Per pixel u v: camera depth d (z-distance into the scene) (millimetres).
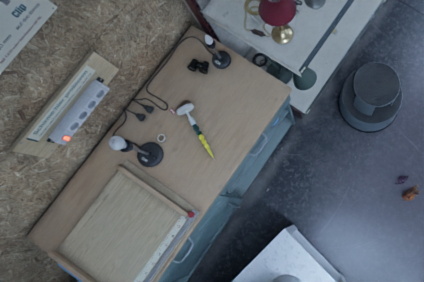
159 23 1760
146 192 1797
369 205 2582
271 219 2567
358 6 2659
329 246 2531
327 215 2570
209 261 2516
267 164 2638
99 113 1750
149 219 1773
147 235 1759
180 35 1958
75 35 1389
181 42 1954
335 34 2619
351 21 2637
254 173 2528
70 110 1547
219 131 1864
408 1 2869
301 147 2660
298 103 2526
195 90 1905
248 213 2575
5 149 1404
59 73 1423
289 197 2594
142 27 1675
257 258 1828
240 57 1937
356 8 2656
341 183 2611
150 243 1752
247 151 1845
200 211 1788
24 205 1661
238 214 2574
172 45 1946
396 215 2568
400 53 2790
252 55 2593
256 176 2622
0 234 1633
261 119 1875
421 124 2688
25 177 1572
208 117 1878
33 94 1374
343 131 2680
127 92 1842
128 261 1738
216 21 1843
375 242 2535
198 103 1892
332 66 2575
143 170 1829
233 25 1821
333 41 2610
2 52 1182
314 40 1808
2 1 1096
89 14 1390
